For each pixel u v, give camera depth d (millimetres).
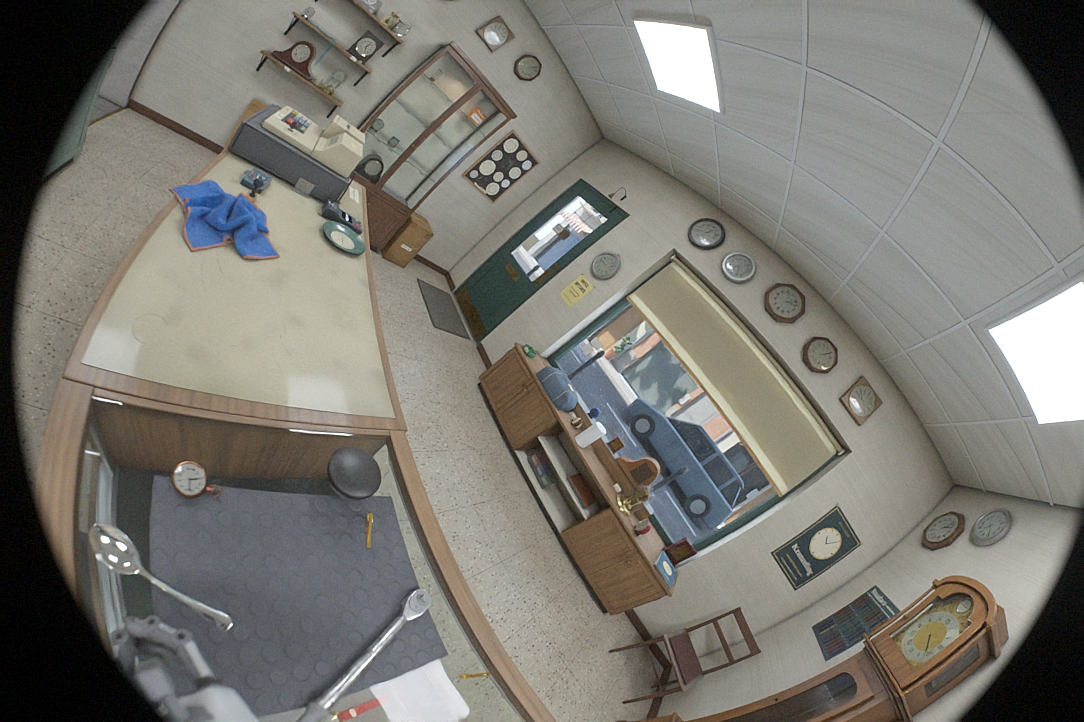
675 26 932
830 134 821
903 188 653
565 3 1281
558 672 1081
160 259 223
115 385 118
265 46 823
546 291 2950
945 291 695
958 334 699
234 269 376
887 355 1362
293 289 503
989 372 546
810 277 1793
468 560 1340
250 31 644
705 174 2086
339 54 1245
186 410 209
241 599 144
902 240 820
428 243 3267
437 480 1594
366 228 943
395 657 229
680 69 1226
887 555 1074
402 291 2654
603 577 1758
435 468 1647
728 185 1934
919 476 1131
